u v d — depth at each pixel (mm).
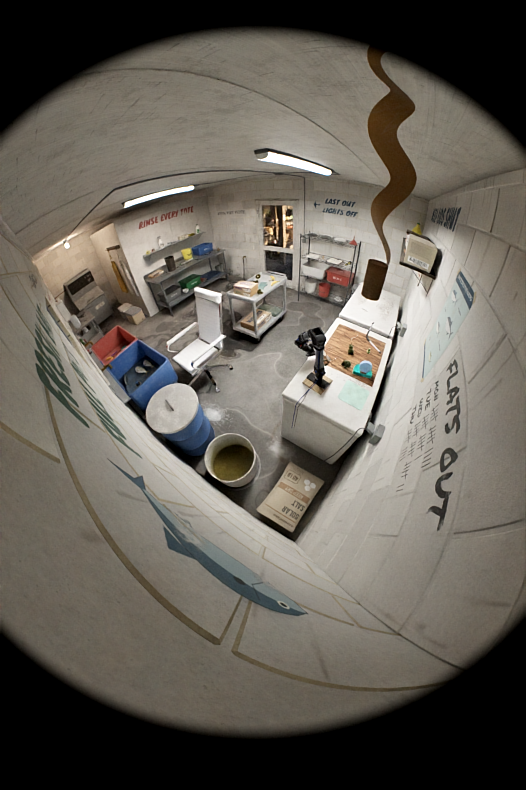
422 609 103
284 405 1676
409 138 192
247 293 2612
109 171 433
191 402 1714
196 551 195
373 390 1506
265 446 2190
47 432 137
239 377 2822
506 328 217
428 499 325
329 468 1965
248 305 3974
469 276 436
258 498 1843
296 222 3052
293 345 3140
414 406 753
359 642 80
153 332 3727
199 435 1880
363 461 1184
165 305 3861
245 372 2870
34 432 112
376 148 81
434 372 658
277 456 2107
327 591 296
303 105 180
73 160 177
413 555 239
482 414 261
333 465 1979
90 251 3478
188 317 3908
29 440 97
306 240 3239
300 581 307
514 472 112
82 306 3532
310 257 3151
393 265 2584
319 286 3548
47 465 100
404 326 1675
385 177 1033
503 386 207
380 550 369
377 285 186
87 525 91
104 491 160
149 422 1613
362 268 3000
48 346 364
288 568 383
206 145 518
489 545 86
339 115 202
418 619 89
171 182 1419
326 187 2222
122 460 312
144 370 2192
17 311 218
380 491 648
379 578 275
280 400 2543
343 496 1137
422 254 932
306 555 893
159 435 2346
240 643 61
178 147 460
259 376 2806
